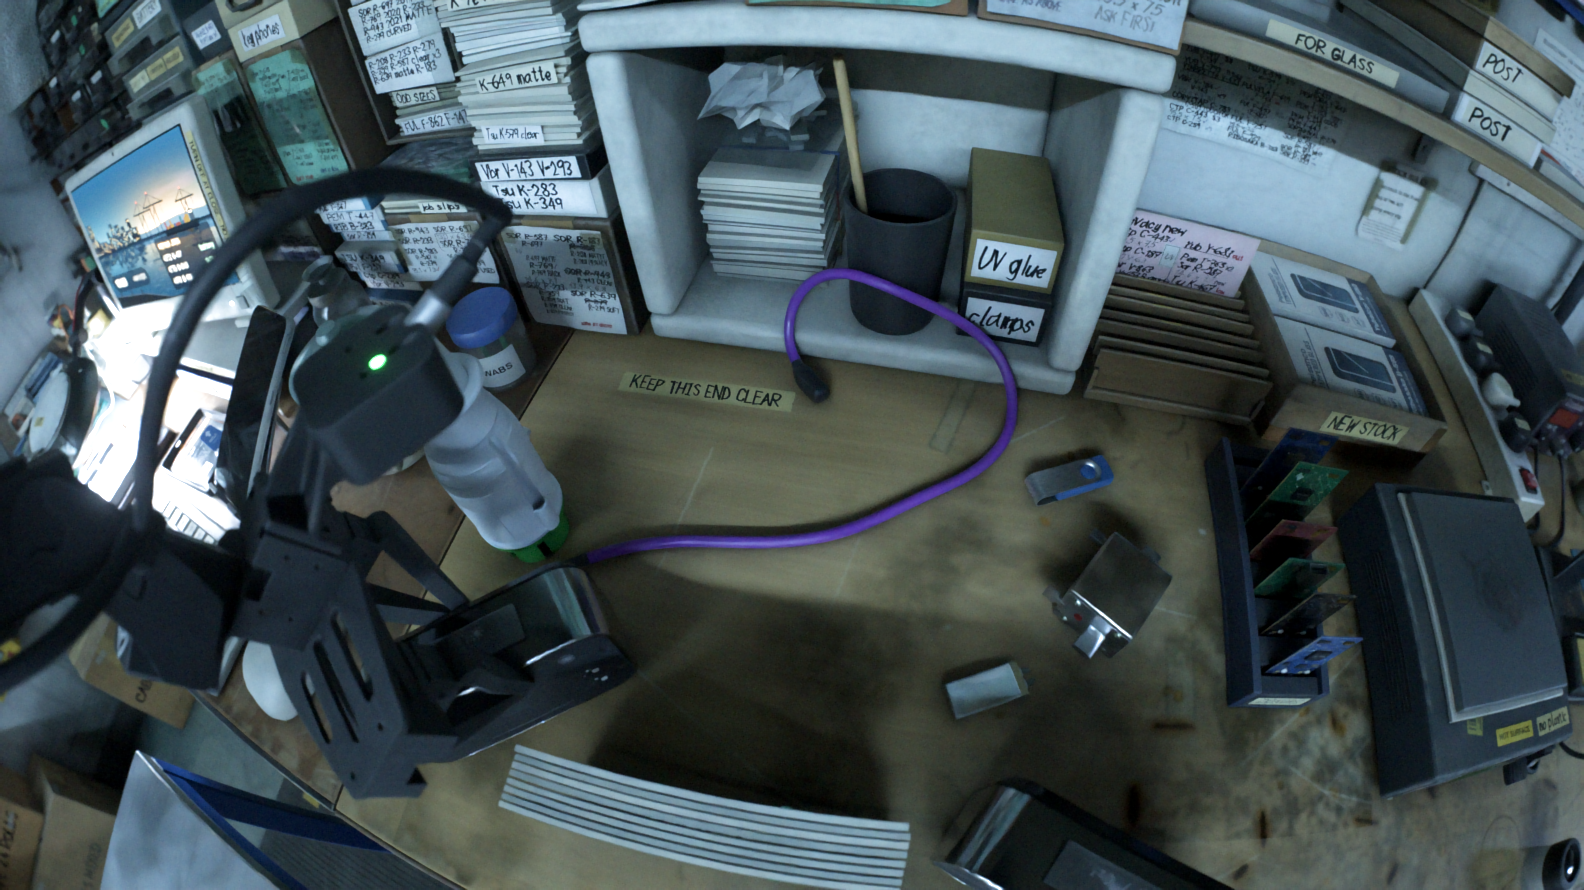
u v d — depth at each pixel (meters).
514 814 0.264
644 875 0.247
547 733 0.293
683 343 0.472
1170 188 0.520
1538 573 0.214
